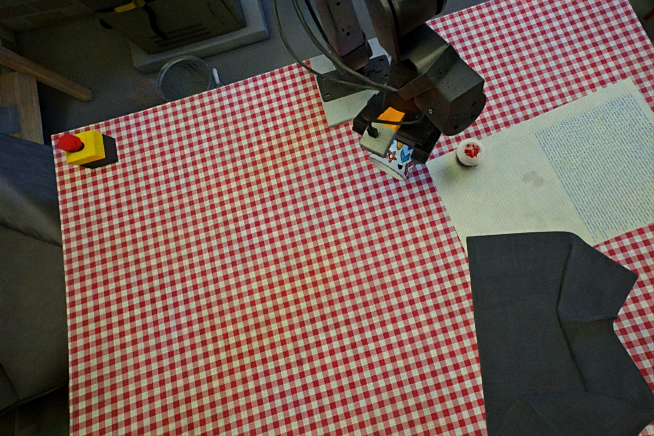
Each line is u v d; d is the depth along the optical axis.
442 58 0.290
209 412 0.633
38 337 1.060
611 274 0.630
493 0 0.772
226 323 0.664
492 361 0.612
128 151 0.758
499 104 0.718
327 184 0.709
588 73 0.718
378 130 0.357
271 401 0.628
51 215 0.886
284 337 0.650
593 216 0.655
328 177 0.712
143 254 0.706
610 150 0.680
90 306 0.691
